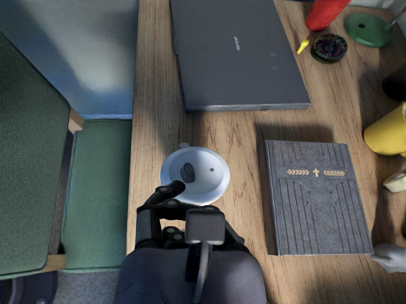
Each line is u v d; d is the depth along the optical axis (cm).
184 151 31.7
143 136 43.9
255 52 51.5
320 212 38.3
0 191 37.4
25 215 42.6
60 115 55.7
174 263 15.9
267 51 52.1
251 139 46.3
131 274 15.9
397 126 41.9
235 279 15.8
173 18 52.5
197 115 46.9
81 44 76.0
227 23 53.9
